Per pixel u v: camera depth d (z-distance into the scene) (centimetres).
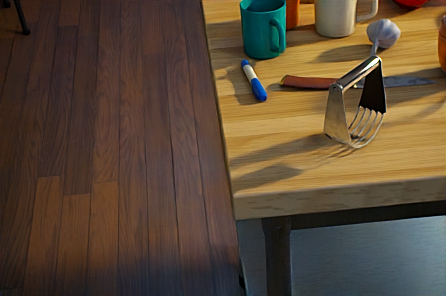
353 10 182.4
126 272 266.8
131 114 338.3
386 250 228.4
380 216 154.5
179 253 272.6
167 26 396.0
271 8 180.7
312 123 159.0
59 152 320.3
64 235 282.4
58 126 334.3
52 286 263.6
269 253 156.3
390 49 179.2
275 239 154.2
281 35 172.3
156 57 373.5
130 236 280.2
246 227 238.8
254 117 161.6
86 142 324.5
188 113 336.7
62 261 272.4
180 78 358.3
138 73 363.4
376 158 149.3
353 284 219.0
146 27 396.3
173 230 281.5
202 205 291.0
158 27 395.7
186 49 377.8
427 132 154.7
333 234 234.6
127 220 286.8
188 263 268.5
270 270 158.0
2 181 307.8
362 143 153.1
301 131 157.1
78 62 373.6
